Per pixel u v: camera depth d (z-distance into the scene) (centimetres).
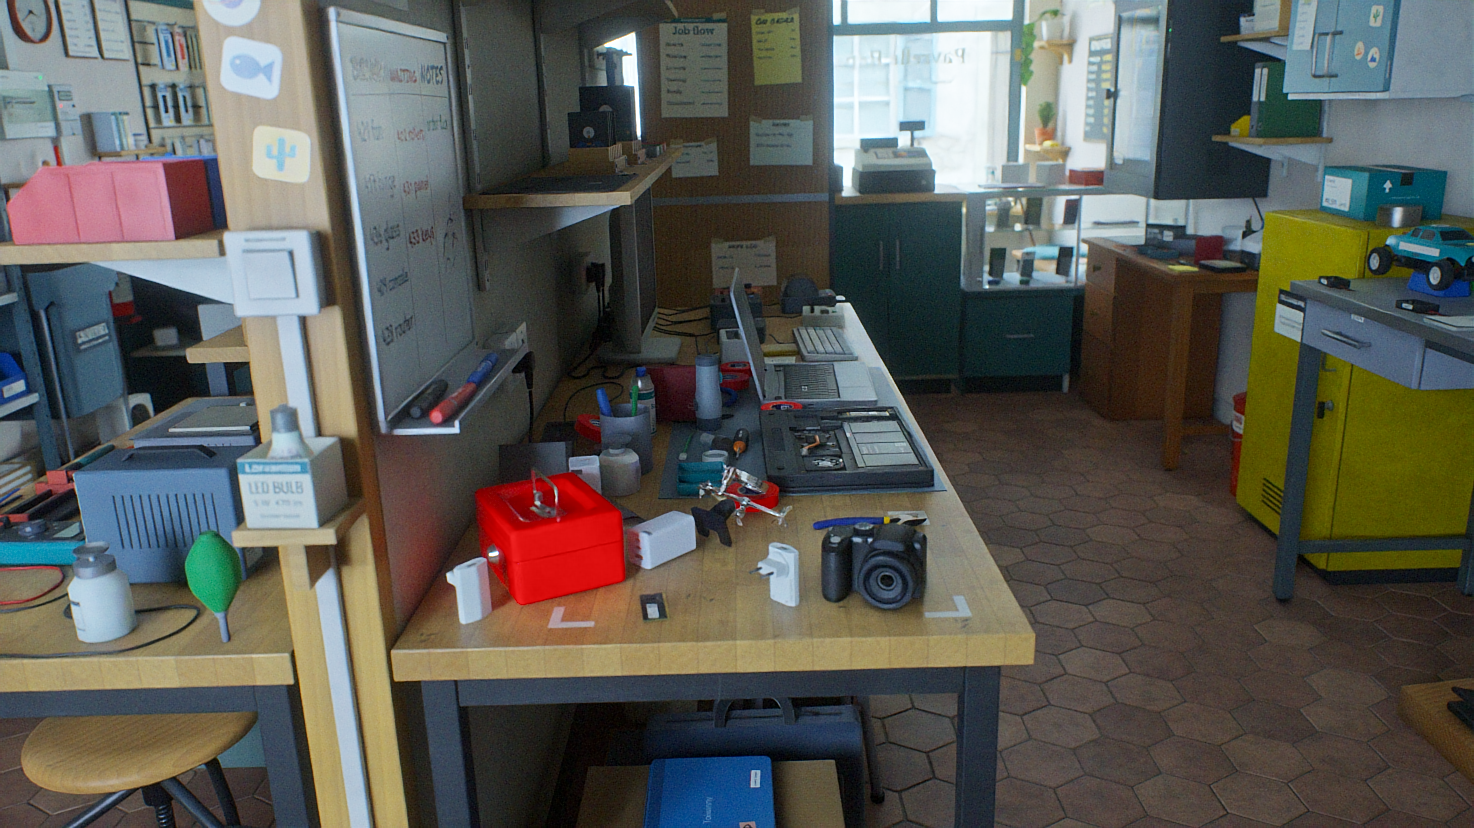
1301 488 291.5
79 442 473.5
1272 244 329.5
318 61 105.3
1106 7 597.3
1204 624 289.8
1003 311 504.1
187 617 129.2
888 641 119.6
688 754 196.2
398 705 123.7
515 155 197.3
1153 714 248.9
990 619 122.8
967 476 407.4
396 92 125.3
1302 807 215.4
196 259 119.9
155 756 155.1
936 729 245.6
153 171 106.9
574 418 206.6
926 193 485.3
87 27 487.2
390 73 123.3
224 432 180.5
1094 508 372.5
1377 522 303.9
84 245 108.1
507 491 141.1
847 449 174.8
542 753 206.7
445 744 125.8
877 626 122.0
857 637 119.7
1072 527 357.0
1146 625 290.2
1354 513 303.1
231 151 105.2
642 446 172.2
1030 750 236.7
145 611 131.1
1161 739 239.4
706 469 174.0
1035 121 699.4
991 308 503.7
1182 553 334.7
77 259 108.5
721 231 357.9
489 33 179.2
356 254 112.3
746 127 348.9
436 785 127.3
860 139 506.1
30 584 139.8
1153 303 454.9
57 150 453.3
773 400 207.2
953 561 138.4
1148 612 298.0
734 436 185.3
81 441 474.9
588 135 192.2
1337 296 260.6
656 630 122.6
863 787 200.3
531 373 173.3
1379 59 274.3
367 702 121.5
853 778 198.6
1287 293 321.2
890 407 196.9
